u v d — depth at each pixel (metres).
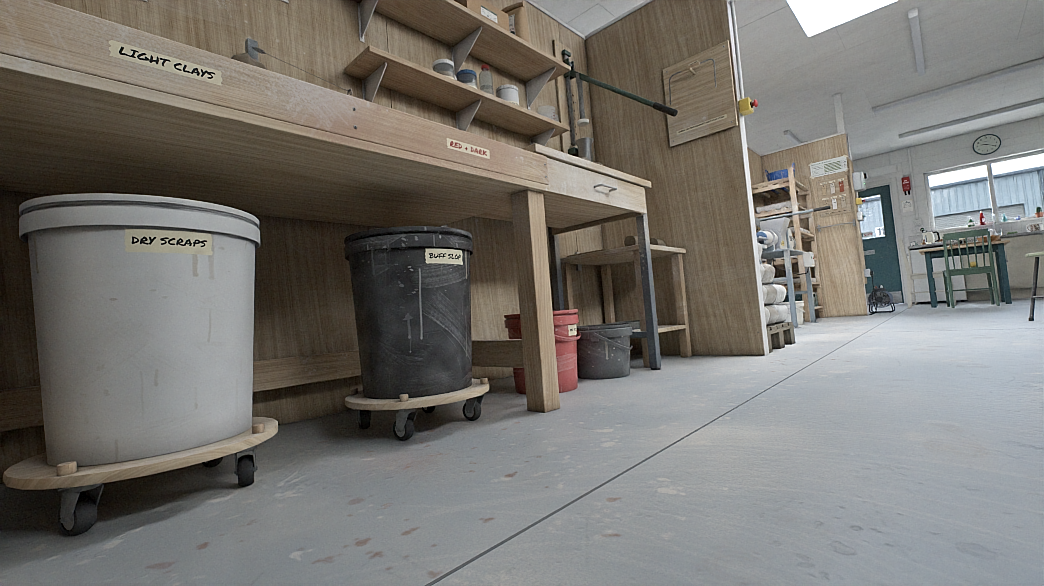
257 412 1.430
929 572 0.471
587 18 3.576
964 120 6.372
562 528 0.628
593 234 2.891
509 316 1.734
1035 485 0.649
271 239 1.509
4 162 0.919
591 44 3.002
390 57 1.679
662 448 0.944
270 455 1.123
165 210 0.789
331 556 0.599
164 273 0.791
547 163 1.604
